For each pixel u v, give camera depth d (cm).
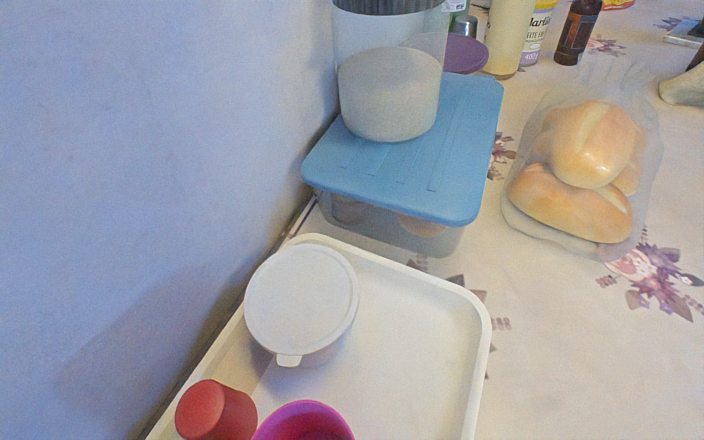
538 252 45.1
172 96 28.3
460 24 76.8
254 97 38.0
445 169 42.8
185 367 37.8
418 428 32.0
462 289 39.6
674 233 45.7
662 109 65.8
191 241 34.2
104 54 22.7
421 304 40.9
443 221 37.5
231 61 33.5
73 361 25.7
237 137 36.9
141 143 26.7
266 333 32.4
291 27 41.1
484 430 31.8
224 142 35.3
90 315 26.1
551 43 89.9
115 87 23.8
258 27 35.8
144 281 30.0
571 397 33.2
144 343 31.6
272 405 34.2
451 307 39.9
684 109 65.3
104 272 26.3
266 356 37.6
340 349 36.6
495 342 37.4
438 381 34.8
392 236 48.7
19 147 19.7
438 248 46.7
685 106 66.0
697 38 83.2
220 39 31.5
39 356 23.3
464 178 41.4
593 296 40.3
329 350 33.6
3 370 21.5
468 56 68.1
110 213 25.7
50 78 20.2
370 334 38.7
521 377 34.7
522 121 66.1
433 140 47.1
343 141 48.3
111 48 23.0
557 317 38.8
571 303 39.8
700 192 50.4
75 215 23.4
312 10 44.3
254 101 38.1
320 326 32.5
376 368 36.1
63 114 21.3
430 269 44.5
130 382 31.2
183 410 28.0
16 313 21.5
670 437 30.4
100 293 26.4
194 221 34.0
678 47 83.6
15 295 21.2
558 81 75.9
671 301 39.2
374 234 49.2
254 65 36.7
